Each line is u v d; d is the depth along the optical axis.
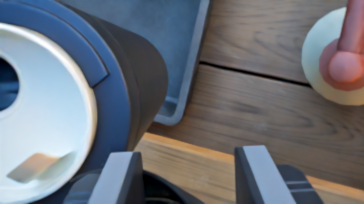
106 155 0.142
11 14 0.135
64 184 0.143
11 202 0.140
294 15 0.550
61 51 0.133
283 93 0.569
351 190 0.352
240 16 0.572
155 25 0.607
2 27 0.126
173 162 0.389
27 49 0.142
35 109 0.144
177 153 0.386
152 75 0.204
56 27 0.135
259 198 0.082
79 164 0.138
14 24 0.136
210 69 0.596
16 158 0.146
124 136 0.139
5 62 0.205
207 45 0.592
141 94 0.161
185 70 0.548
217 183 0.378
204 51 0.595
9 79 0.214
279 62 0.564
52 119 0.144
